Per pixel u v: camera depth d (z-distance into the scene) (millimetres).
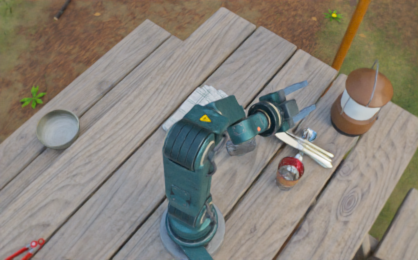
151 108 1105
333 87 1146
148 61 1577
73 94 1496
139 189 988
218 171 1013
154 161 1026
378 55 2160
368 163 1028
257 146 1049
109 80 1530
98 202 970
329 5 2344
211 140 548
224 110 640
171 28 2236
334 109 1040
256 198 979
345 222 951
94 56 2133
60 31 2221
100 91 1504
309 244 925
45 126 1388
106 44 2175
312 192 988
